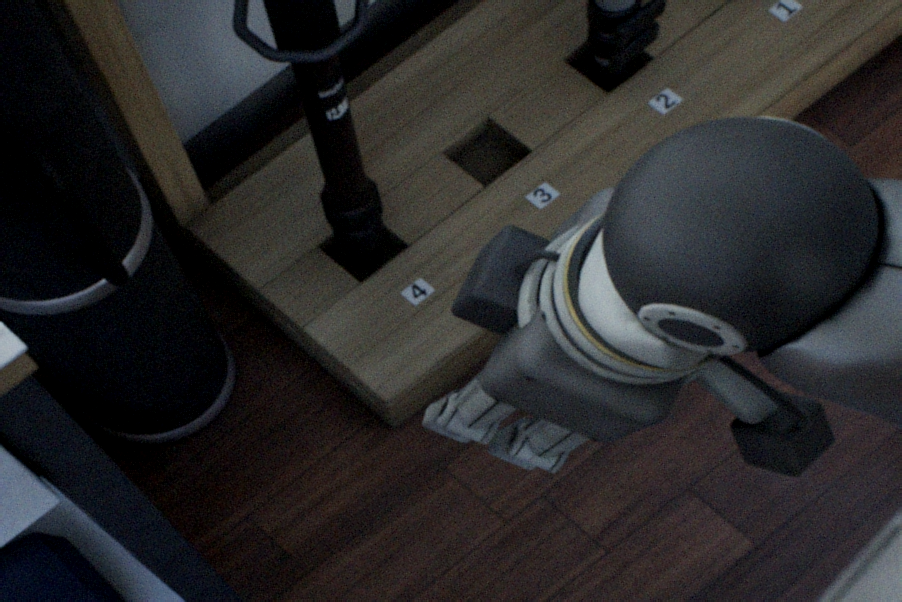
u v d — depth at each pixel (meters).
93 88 1.101
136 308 1.044
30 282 0.955
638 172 0.456
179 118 1.265
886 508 1.208
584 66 1.313
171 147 1.172
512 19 1.299
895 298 0.446
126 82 1.070
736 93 1.257
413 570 1.236
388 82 1.295
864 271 0.451
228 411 1.291
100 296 0.995
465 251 1.244
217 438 1.286
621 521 1.228
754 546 1.211
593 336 0.524
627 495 1.234
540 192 1.251
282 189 1.278
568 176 1.253
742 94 1.256
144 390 1.164
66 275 0.957
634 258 0.452
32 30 0.778
